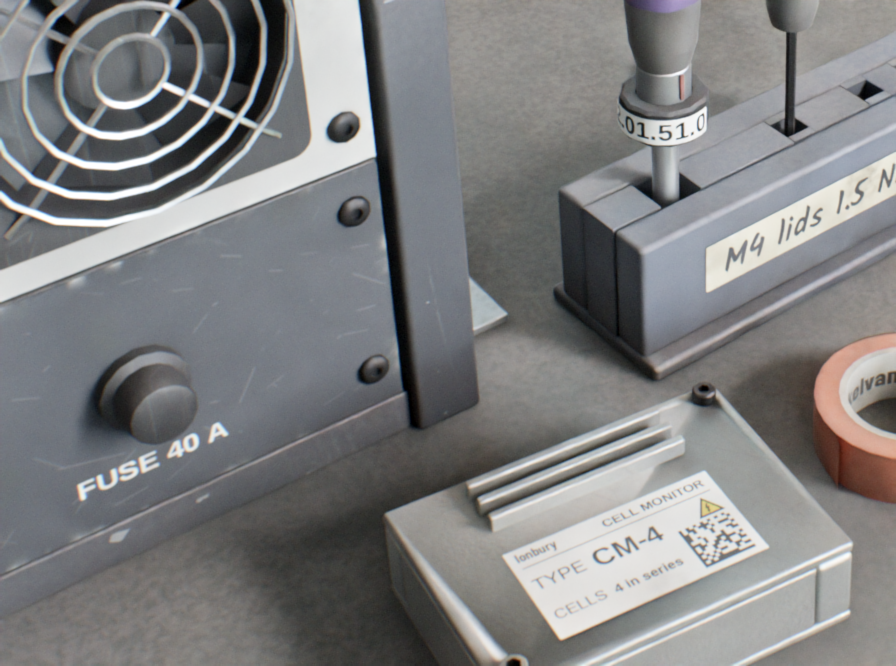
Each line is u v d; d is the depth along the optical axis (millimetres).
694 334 673
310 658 567
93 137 519
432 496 577
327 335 604
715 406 609
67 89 500
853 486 622
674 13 617
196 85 513
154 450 583
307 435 619
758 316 682
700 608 545
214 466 600
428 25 570
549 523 569
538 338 679
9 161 490
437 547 561
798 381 663
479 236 724
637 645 536
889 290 702
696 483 582
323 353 606
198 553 599
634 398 656
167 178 520
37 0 498
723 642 555
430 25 571
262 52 521
